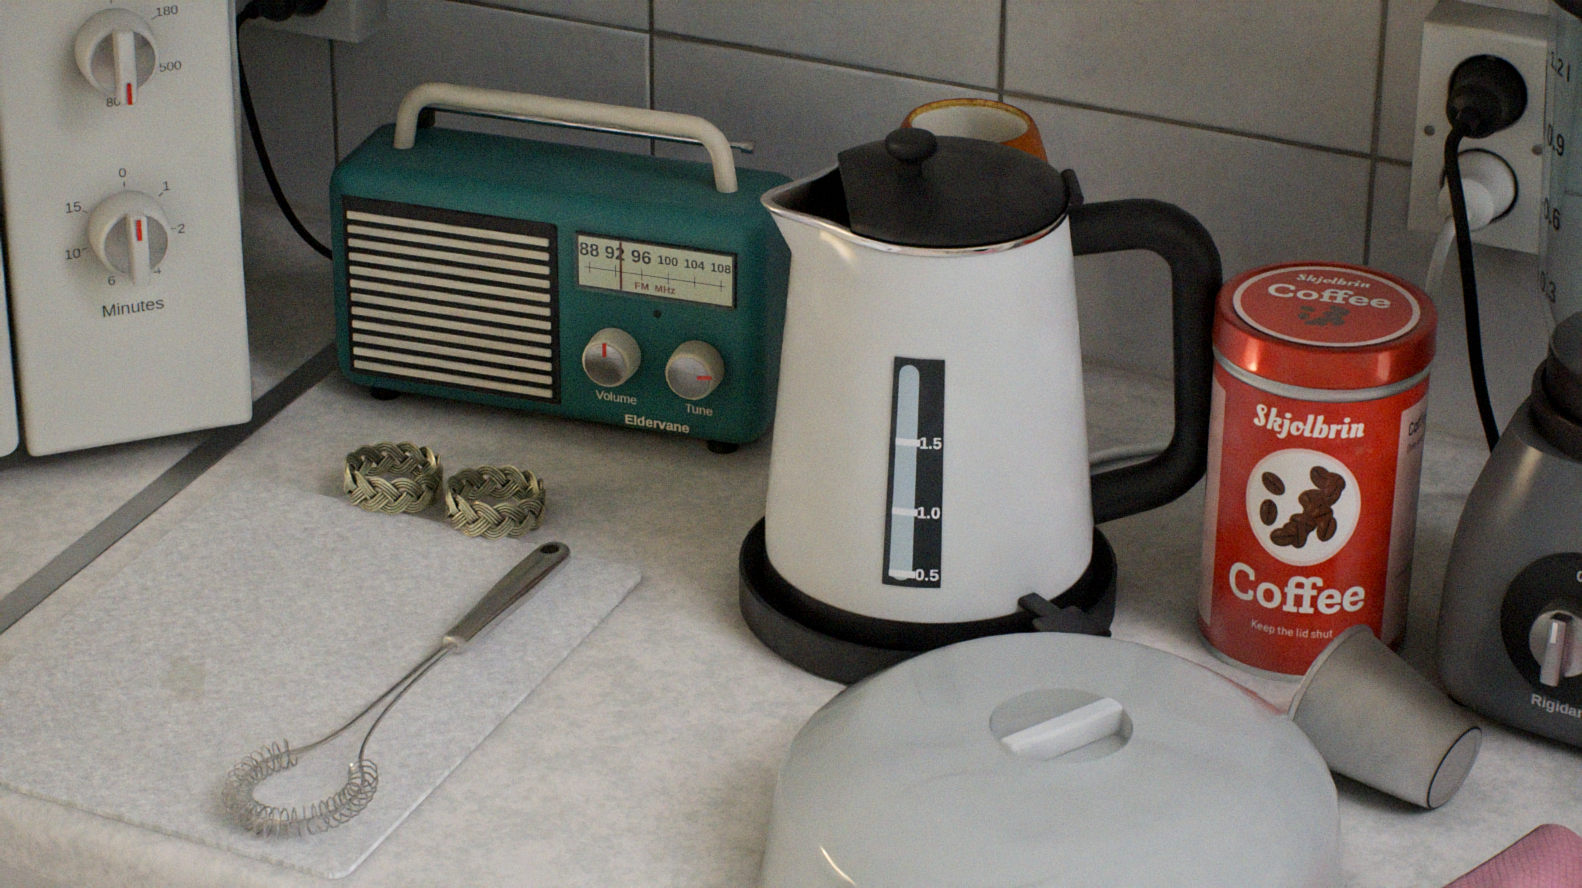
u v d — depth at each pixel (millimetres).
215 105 1853
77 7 1804
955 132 1889
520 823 1632
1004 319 1678
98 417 1904
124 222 1838
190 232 1878
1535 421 1677
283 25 2122
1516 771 1673
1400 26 1880
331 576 1820
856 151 1735
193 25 1830
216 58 1842
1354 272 1740
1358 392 1673
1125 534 1869
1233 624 1746
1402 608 1752
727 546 1856
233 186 1876
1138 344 2021
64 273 1863
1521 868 1581
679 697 1727
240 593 1804
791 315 1723
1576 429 1646
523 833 1625
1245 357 1684
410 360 1965
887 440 1695
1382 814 1641
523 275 1922
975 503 1704
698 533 1867
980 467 1698
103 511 1883
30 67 1809
